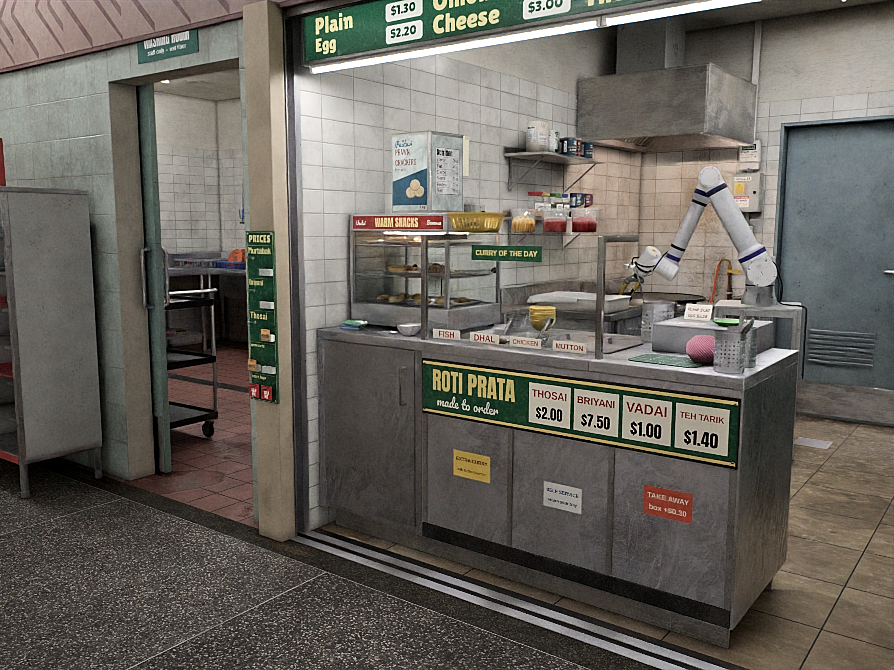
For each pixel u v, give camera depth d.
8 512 3.734
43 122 4.330
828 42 5.211
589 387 2.656
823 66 5.242
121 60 3.834
